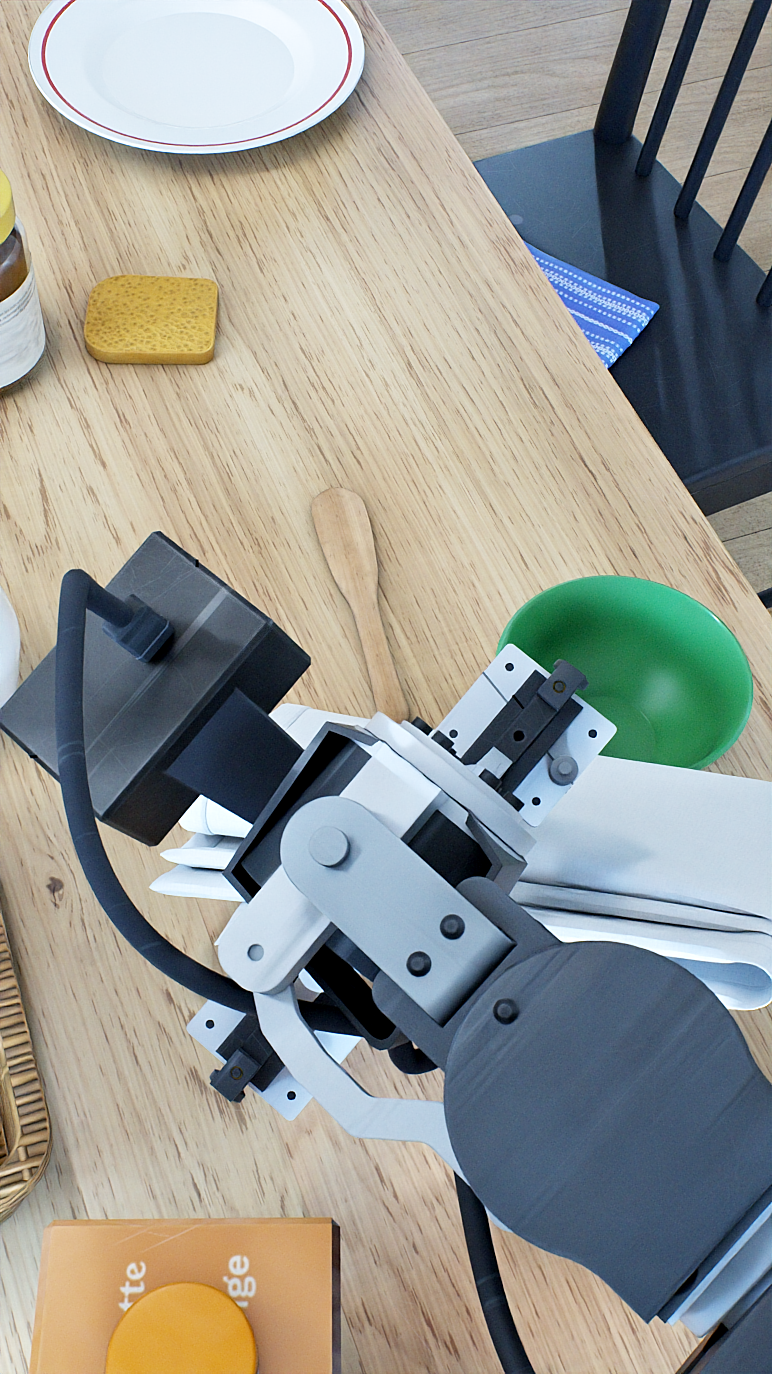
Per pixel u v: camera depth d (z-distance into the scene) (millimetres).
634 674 744
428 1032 356
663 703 737
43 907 683
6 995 596
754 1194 330
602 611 735
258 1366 382
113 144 981
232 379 869
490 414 859
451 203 958
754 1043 657
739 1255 345
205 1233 399
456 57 2311
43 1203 612
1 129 985
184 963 374
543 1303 596
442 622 777
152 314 883
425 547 804
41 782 719
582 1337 590
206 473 829
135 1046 649
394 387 868
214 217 945
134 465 831
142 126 967
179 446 839
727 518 1821
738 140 2218
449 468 835
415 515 816
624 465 840
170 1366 367
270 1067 519
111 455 834
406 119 1003
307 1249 398
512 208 1416
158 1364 367
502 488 828
